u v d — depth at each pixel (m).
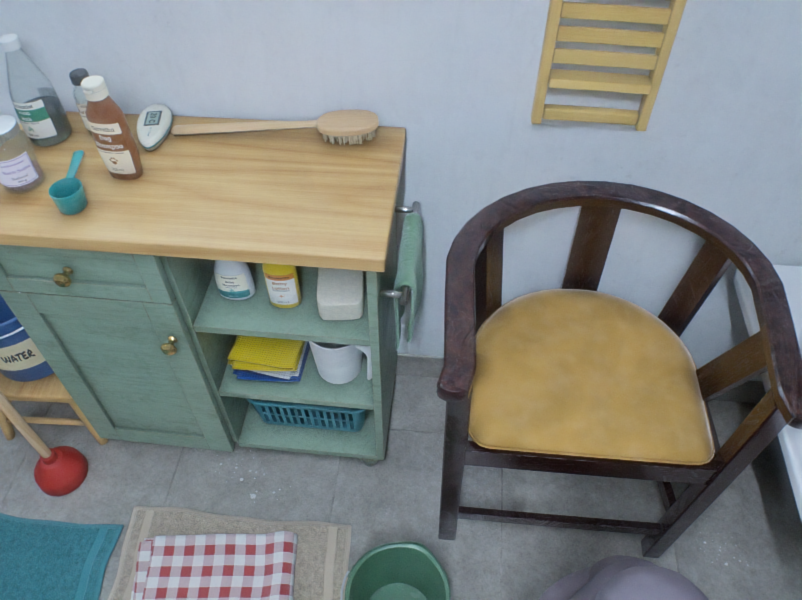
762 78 1.125
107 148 1.110
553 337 1.373
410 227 1.294
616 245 1.465
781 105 1.160
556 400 1.274
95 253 1.126
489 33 1.122
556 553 1.587
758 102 1.161
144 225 1.090
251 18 1.144
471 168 1.346
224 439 1.606
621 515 1.648
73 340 1.357
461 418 1.152
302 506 1.668
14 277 1.206
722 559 1.571
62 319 1.303
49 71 1.264
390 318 1.496
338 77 1.217
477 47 1.144
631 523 1.485
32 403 1.863
